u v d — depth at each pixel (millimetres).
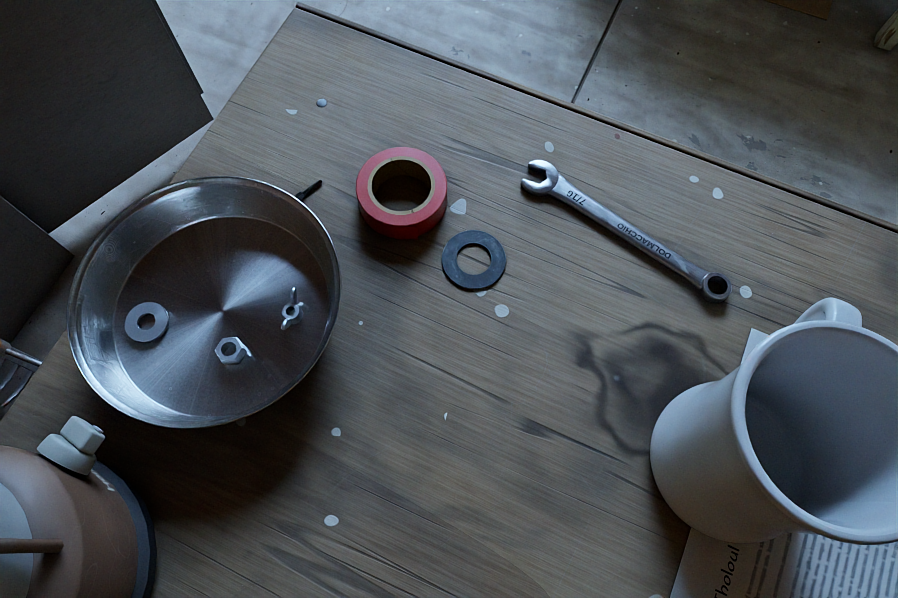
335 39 474
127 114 1269
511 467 365
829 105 1560
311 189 426
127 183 1455
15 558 250
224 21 1627
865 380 284
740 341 394
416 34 1621
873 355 273
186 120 1391
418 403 378
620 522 355
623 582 345
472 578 344
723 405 275
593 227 421
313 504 357
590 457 368
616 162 439
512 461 367
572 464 366
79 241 1402
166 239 400
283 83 459
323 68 464
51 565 265
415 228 400
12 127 1115
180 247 398
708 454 292
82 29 1080
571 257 413
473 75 464
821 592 343
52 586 263
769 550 351
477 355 389
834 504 296
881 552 351
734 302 403
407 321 396
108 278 378
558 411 377
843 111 1554
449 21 1637
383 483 361
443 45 1609
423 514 356
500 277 407
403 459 366
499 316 398
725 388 282
